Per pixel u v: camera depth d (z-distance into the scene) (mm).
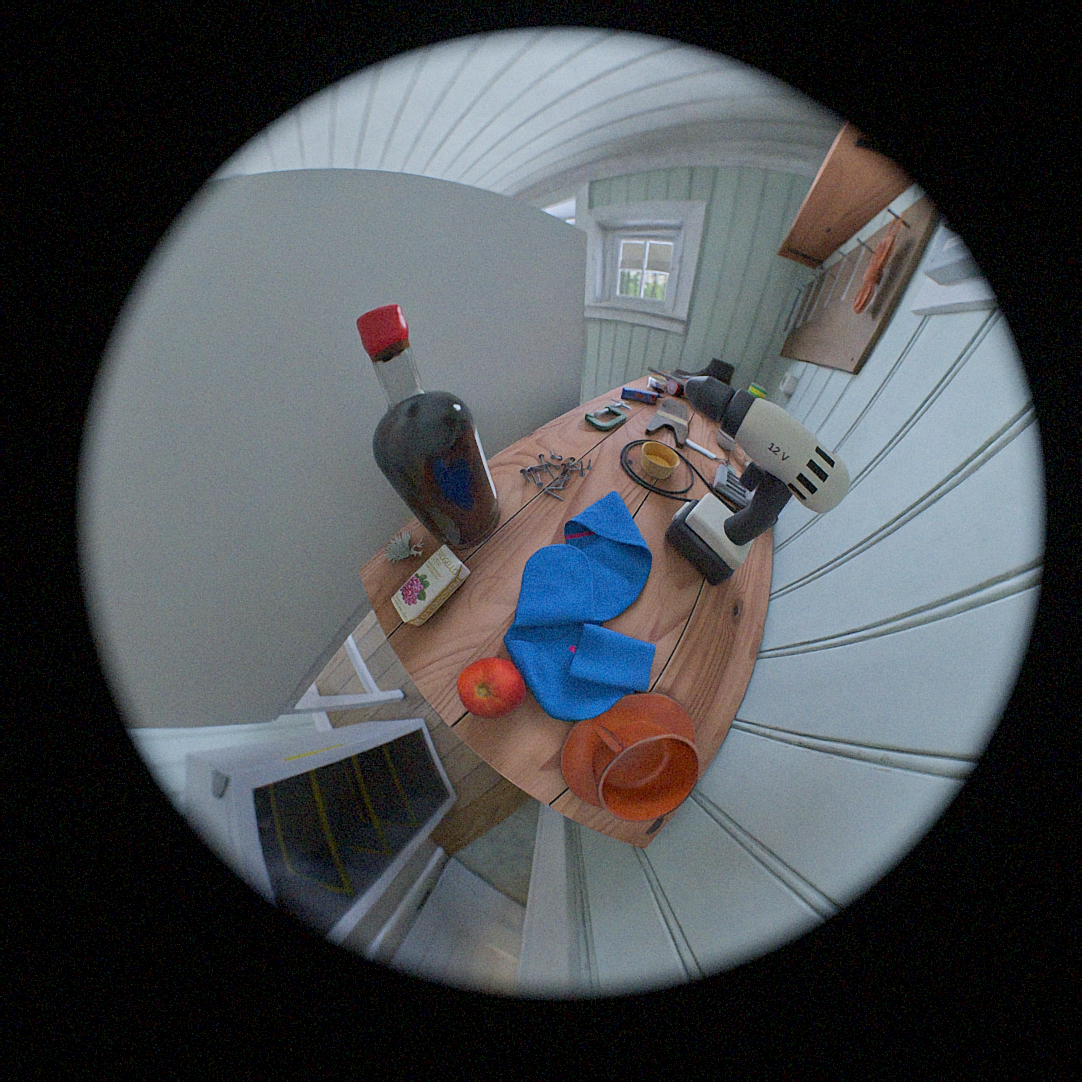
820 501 83
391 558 240
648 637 197
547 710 145
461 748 511
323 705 212
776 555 256
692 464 382
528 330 372
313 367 104
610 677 161
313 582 204
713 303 497
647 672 164
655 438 432
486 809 295
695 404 162
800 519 218
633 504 313
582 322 482
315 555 204
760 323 413
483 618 211
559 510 305
